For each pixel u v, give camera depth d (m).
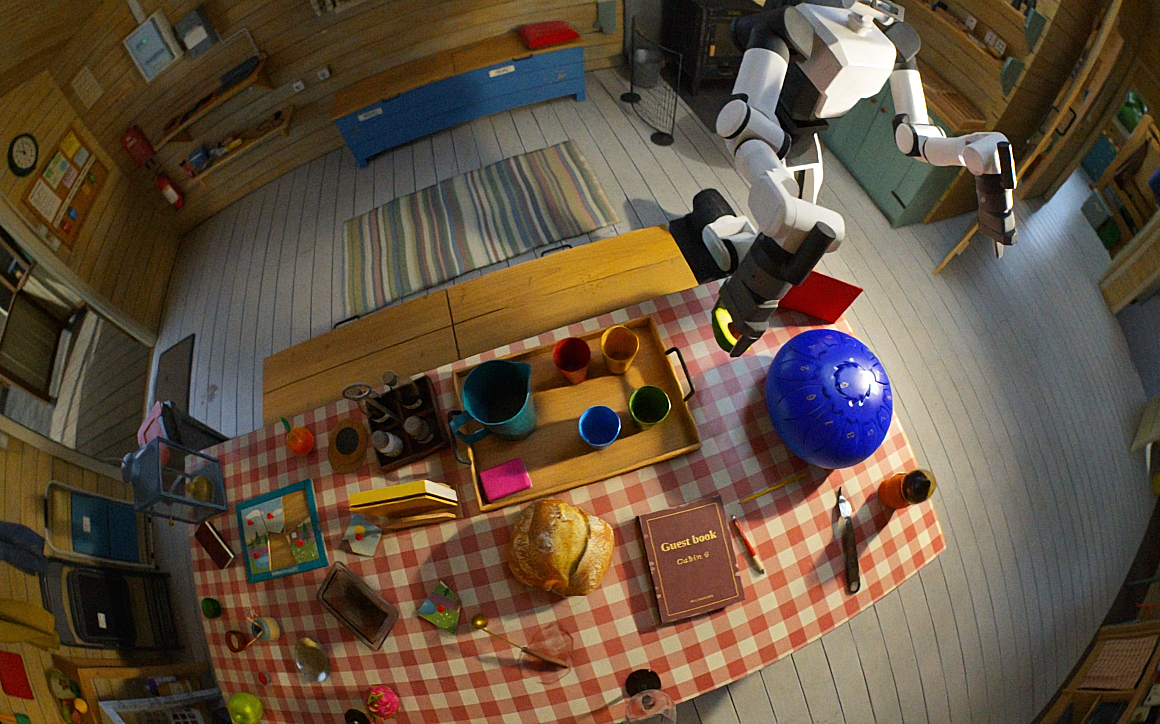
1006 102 1.112
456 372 0.905
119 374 1.861
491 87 2.223
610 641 0.699
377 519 0.807
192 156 1.839
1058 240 2.037
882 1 0.520
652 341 0.946
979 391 1.592
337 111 1.992
